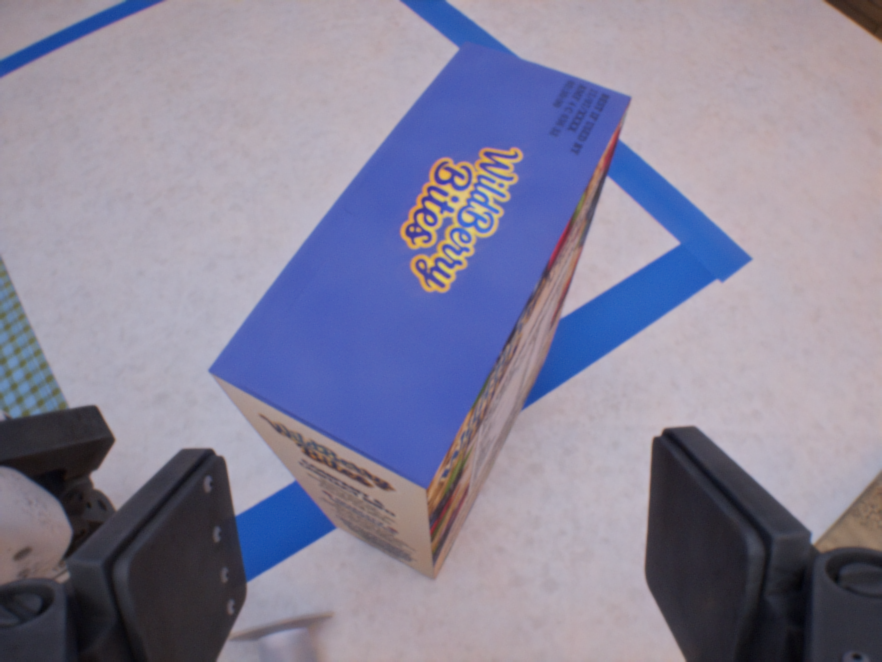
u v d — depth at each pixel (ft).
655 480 0.329
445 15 1.734
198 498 0.298
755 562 0.215
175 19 1.768
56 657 0.171
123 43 1.720
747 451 1.098
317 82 1.592
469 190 0.551
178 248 1.333
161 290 1.280
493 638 0.955
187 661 0.264
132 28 1.758
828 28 1.764
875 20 3.715
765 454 1.095
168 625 0.250
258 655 0.940
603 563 1.009
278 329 0.485
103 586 0.217
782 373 1.174
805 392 1.153
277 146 1.478
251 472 1.091
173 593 0.259
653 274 1.288
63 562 0.710
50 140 1.522
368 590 0.993
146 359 1.201
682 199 1.388
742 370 1.179
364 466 0.464
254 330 0.486
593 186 0.616
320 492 0.741
